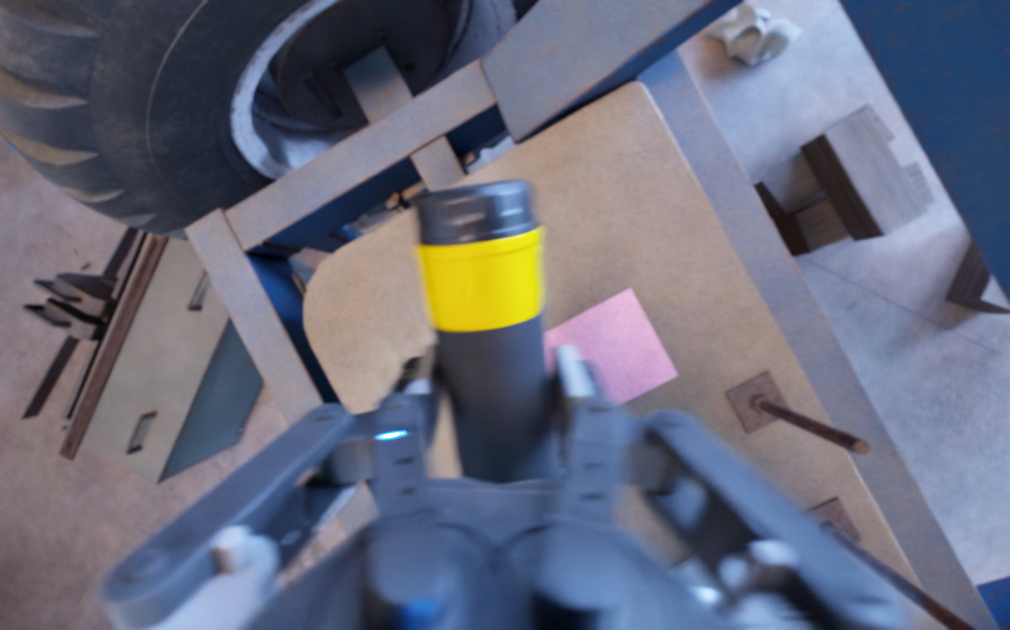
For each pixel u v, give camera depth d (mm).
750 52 1210
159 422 1097
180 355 1087
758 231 591
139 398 1100
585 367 151
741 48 1221
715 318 546
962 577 581
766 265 591
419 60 855
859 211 1087
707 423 550
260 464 99
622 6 472
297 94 772
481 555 78
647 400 556
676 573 76
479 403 137
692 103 594
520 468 144
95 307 1100
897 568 536
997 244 367
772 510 86
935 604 396
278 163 839
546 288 563
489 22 819
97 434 1113
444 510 87
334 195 641
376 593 64
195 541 80
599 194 554
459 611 68
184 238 859
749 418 541
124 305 1088
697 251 546
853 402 586
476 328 129
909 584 424
